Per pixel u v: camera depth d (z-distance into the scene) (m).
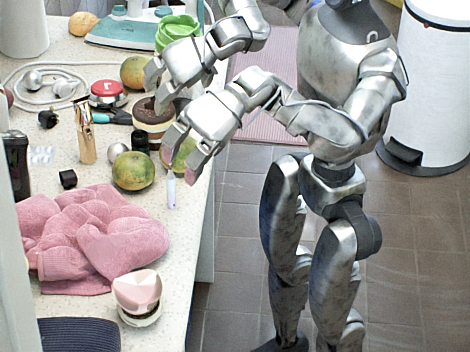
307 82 1.812
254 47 1.688
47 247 1.587
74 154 1.843
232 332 2.634
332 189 1.948
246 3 1.692
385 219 2.988
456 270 2.827
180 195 1.758
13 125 1.908
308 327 2.652
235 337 2.621
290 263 2.280
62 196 1.673
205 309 2.696
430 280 2.794
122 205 1.727
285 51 3.690
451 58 2.862
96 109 1.953
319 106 1.557
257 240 2.908
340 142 1.544
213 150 1.481
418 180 3.132
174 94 1.684
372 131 1.830
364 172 3.158
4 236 0.856
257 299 2.727
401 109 3.073
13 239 0.885
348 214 1.956
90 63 2.072
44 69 2.052
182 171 1.784
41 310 1.544
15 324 0.916
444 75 2.906
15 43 2.058
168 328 1.519
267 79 1.503
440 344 2.615
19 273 0.914
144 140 1.800
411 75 2.967
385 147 3.146
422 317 2.687
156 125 1.812
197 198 1.753
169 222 1.703
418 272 2.818
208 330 2.638
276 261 2.258
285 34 3.781
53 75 2.041
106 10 3.525
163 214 1.719
